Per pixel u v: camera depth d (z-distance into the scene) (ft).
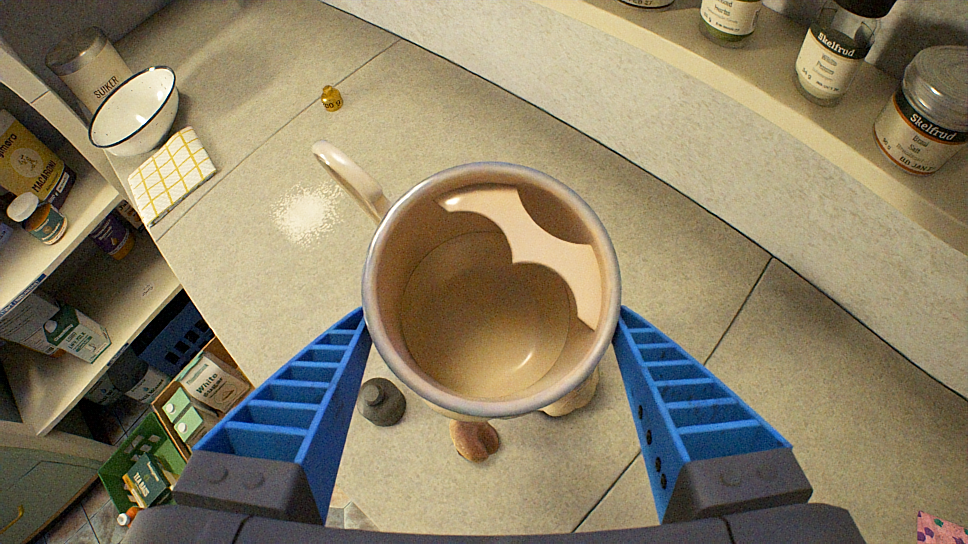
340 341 0.474
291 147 2.497
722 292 1.913
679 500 0.297
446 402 0.452
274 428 0.333
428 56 2.732
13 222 3.194
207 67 2.989
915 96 0.800
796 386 1.694
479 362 0.763
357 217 2.239
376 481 1.692
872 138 0.973
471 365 0.762
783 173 1.651
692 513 0.272
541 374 0.733
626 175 2.219
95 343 3.739
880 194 0.967
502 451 1.712
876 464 1.495
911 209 0.920
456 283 0.789
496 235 0.763
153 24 3.494
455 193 0.523
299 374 0.418
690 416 0.359
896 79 1.066
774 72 1.090
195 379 4.291
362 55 2.803
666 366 0.411
